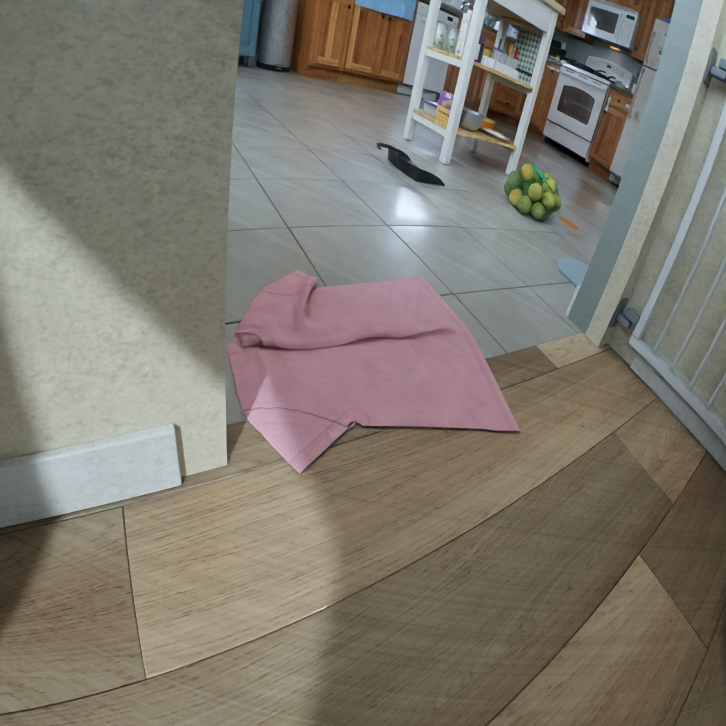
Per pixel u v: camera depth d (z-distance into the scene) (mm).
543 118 4920
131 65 250
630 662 422
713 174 728
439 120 2088
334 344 742
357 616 421
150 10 237
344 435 607
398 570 473
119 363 368
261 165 1389
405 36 3762
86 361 346
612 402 847
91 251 302
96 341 343
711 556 570
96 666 309
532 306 1086
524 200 1730
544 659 418
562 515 584
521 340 935
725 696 380
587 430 751
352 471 563
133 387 389
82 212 283
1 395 307
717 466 772
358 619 419
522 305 1073
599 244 980
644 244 876
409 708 361
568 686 396
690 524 620
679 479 707
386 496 546
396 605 440
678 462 747
